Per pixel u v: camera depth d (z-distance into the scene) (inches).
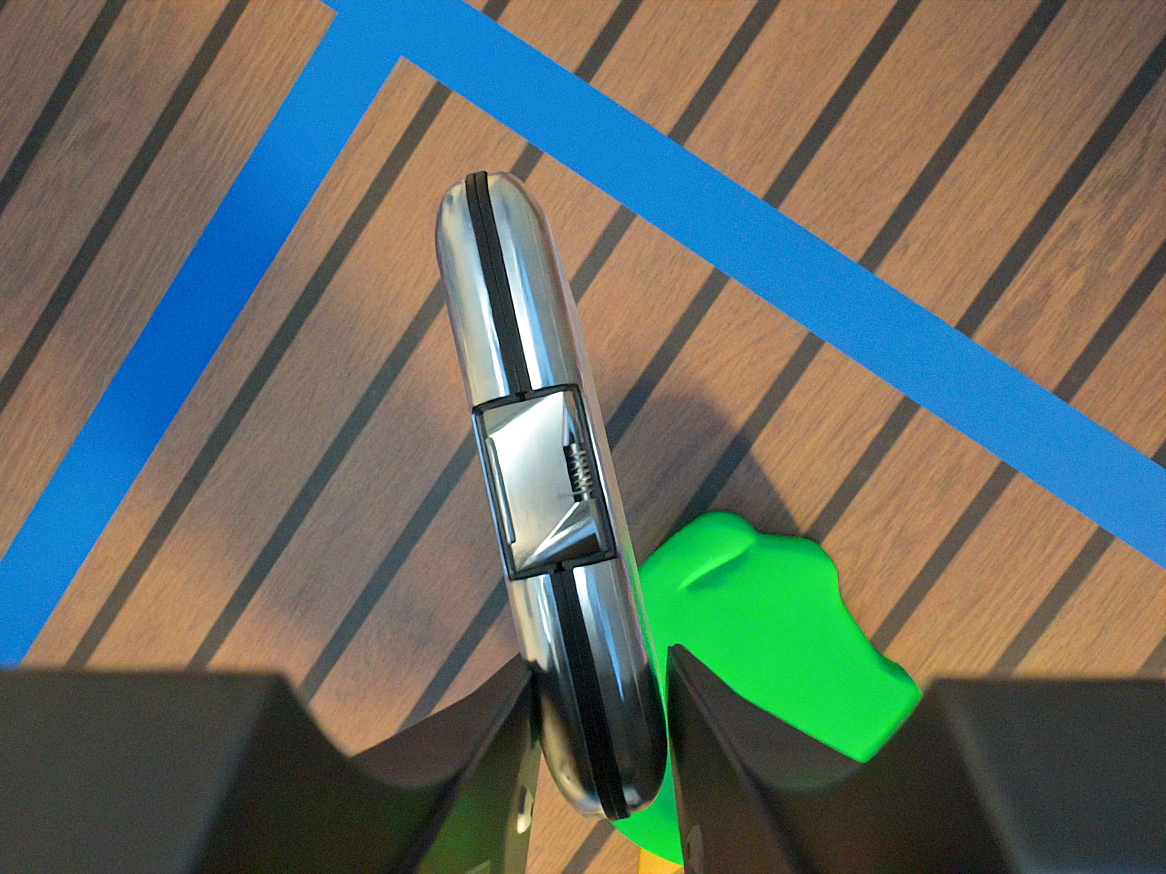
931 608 11.47
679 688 4.94
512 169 11.64
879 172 11.24
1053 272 11.12
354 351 11.96
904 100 11.17
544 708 4.88
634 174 11.50
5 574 12.56
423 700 12.13
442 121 11.69
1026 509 11.30
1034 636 11.38
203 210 12.04
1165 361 11.06
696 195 11.44
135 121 12.05
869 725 10.41
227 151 11.96
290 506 12.15
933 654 11.50
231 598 12.30
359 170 11.82
